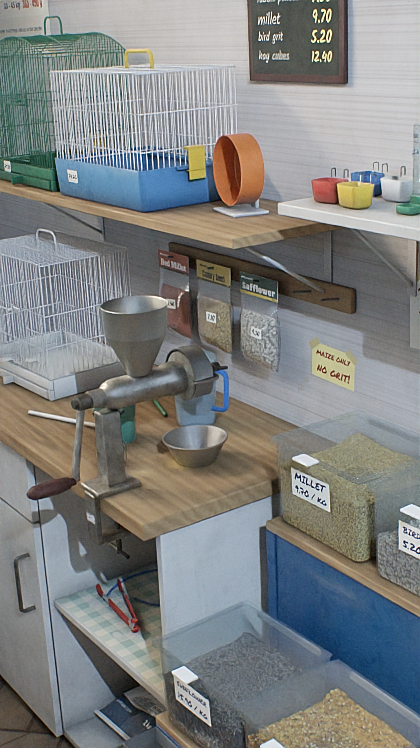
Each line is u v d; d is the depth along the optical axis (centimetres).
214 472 205.1
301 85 203.1
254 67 211.7
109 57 259.6
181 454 205.8
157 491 198.0
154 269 264.2
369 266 198.6
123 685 261.7
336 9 188.7
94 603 240.9
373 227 160.6
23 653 260.0
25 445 223.0
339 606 182.8
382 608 172.9
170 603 194.8
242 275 225.3
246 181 197.3
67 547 241.8
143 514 189.1
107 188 218.1
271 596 199.6
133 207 211.7
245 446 216.8
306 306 217.0
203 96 230.5
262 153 217.8
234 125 223.6
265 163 217.7
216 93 226.3
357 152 194.4
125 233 272.3
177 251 250.3
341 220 166.3
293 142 208.8
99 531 199.4
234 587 203.3
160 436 224.1
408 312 192.7
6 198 329.5
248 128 219.8
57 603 241.7
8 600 260.4
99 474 200.2
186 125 238.4
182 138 234.5
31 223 318.3
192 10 226.8
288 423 227.9
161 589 193.8
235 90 215.3
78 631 249.5
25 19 291.8
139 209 210.0
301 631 194.4
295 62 201.1
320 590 186.5
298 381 225.0
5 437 231.4
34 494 190.1
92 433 227.5
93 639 228.6
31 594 245.8
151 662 217.7
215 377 201.6
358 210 168.8
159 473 205.9
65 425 232.7
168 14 234.6
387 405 203.1
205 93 229.7
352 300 203.0
